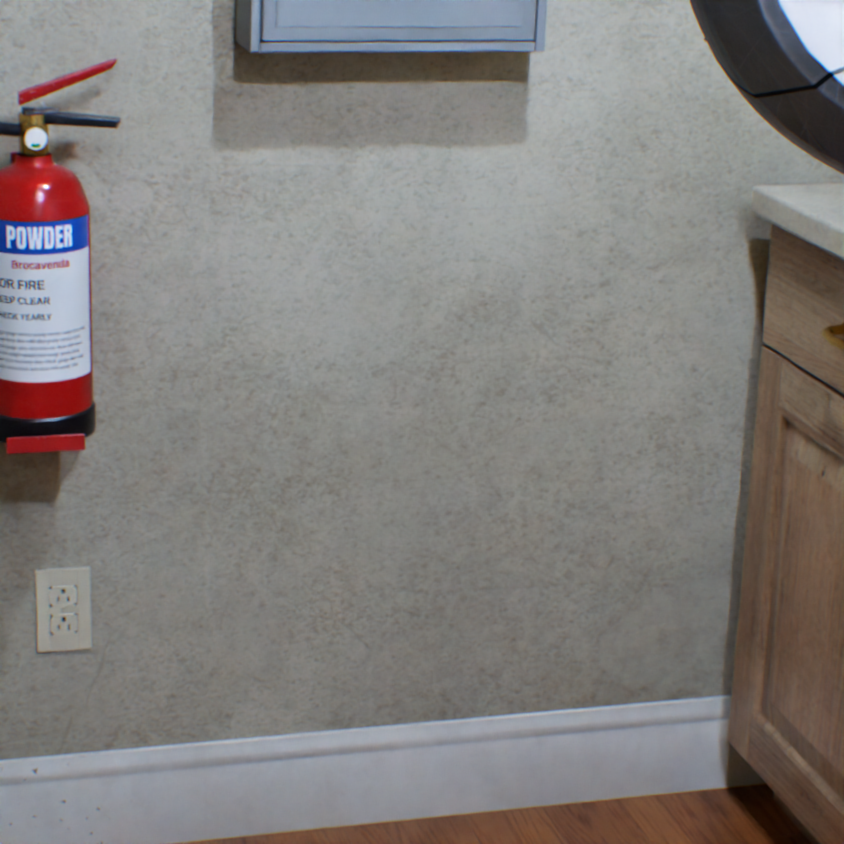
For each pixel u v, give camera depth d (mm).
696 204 2735
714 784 3006
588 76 2641
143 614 2711
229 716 2789
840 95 339
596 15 2619
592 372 2771
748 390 2840
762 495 2770
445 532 2788
